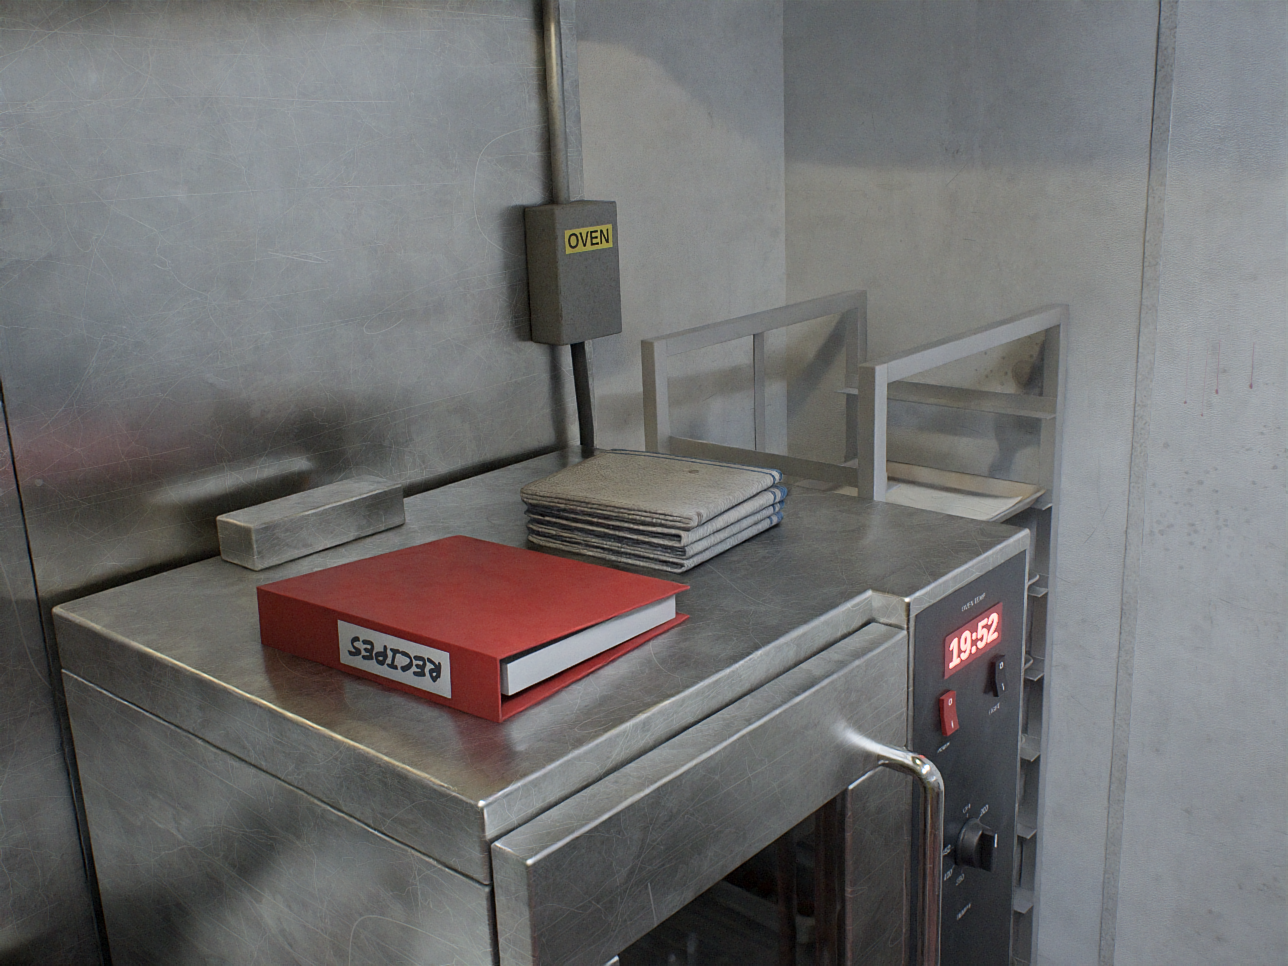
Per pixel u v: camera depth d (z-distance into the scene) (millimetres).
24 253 1266
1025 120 1889
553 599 1162
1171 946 2043
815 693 1136
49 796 1370
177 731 1192
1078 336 1912
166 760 1220
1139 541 1922
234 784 1142
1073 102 1838
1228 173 1727
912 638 1260
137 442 1383
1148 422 1872
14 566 1305
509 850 906
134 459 1383
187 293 1399
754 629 1186
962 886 1433
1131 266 1838
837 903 1253
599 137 1843
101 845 1371
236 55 1400
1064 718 2073
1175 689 1941
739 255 2122
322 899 1087
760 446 1988
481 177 1679
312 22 1462
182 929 1286
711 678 1094
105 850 1367
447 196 1642
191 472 1435
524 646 1037
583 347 1813
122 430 1368
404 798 969
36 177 1263
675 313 2025
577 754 979
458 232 1664
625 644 1157
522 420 1799
